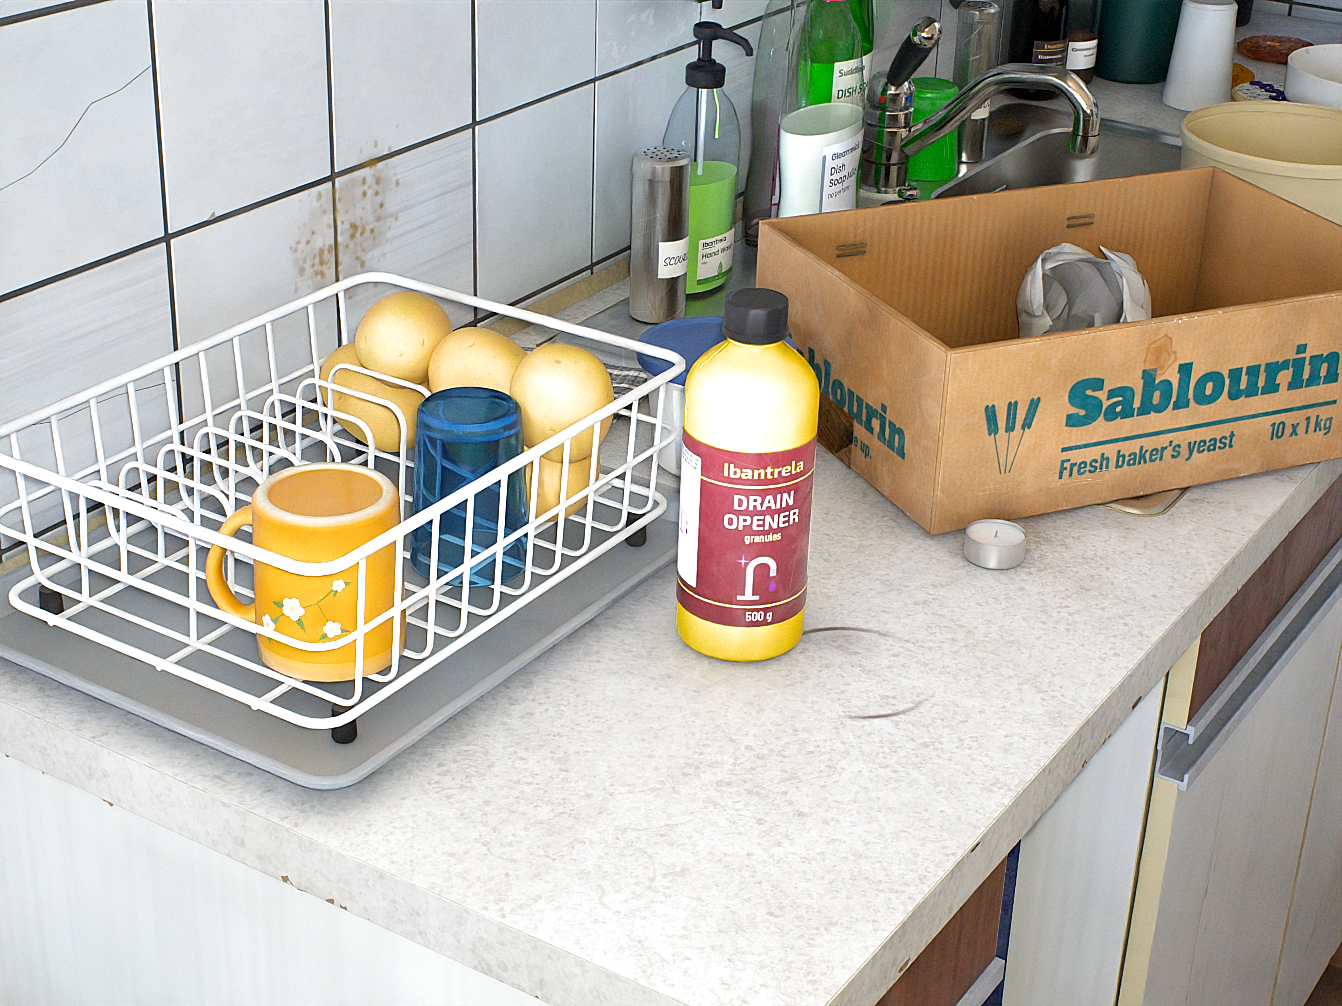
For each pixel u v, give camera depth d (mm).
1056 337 1366
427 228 1573
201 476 1427
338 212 1481
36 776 1191
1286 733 1770
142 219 1326
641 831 1094
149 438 1383
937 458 1368
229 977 1160
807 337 1506
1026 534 1367
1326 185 1921
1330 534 1711
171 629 1251
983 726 1194
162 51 1303
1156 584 1350
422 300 1355
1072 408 1396
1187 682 1471
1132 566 1370
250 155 1393
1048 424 1393
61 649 1227
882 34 2012
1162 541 1403
